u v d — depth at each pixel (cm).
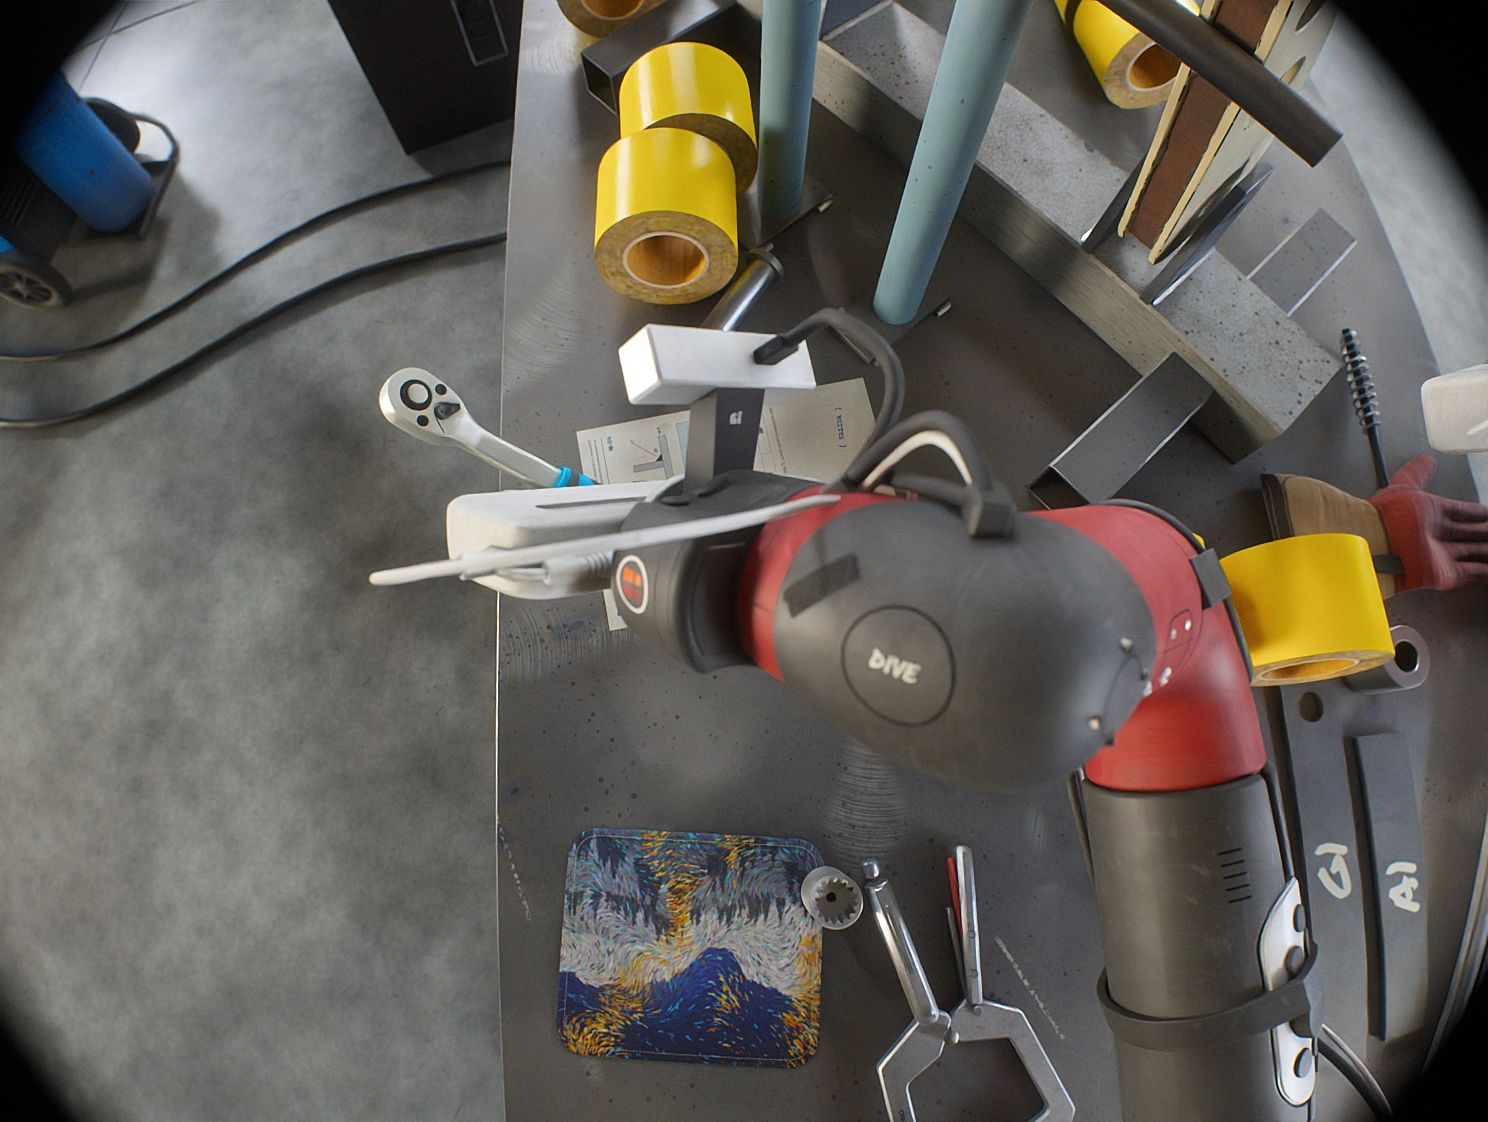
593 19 83.5
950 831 64.2
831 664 23.6
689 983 61.5
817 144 81.9
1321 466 71.8
